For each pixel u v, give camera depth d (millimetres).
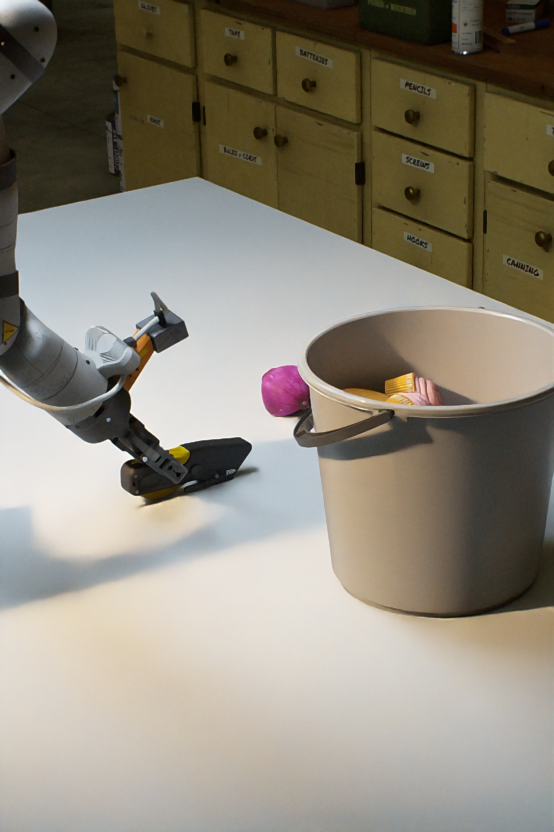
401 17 3887
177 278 2779
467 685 1701
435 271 4001
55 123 6946
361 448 1748
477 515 1757
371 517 1781
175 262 2848
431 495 1742
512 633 1785
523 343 1897
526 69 3622
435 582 1791
